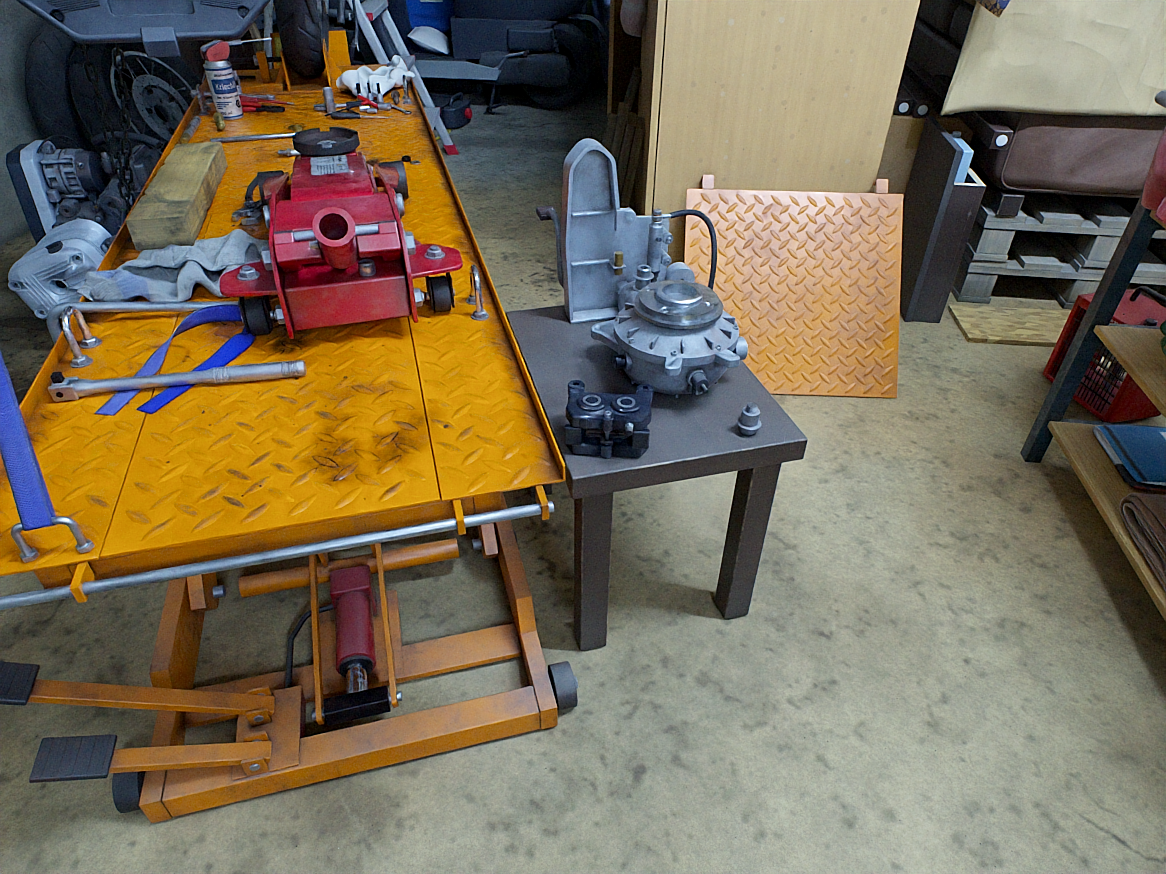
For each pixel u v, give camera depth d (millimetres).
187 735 1165
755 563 1274
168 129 2897
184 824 1057
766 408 1156
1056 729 1190
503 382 971
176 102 3084
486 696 1163
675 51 1796
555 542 1507
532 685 1189
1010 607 1386
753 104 1860
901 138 2313
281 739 1097
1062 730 1188
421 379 975
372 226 1005
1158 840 1055
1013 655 1301
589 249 1321
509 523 1389
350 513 772
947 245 2113
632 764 1135
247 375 952
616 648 1304
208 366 985
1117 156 2035
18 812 1068
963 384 1989
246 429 883
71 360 987
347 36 3997
